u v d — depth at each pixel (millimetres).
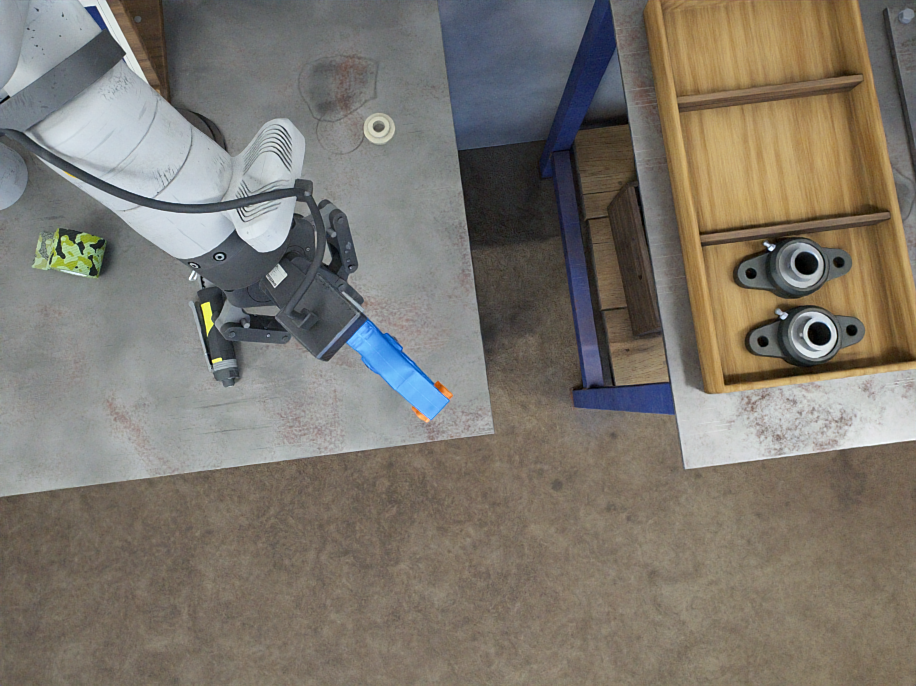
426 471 1555
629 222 1271
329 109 831
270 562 1536
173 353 802
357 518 1545
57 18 310
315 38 841
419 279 810
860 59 695
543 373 1577
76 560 1538
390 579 1531
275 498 1550
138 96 326
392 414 793
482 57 1199
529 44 1175
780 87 693
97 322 806
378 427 792
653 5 699
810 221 679
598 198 1414
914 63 722
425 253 813
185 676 1512
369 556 1536
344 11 844
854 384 695
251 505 1549
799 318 670
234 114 831
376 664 1513
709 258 701
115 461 789
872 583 1526
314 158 825
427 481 1553
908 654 1510
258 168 374
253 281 424
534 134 1593
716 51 724
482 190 1622
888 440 690
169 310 807
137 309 807
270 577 1533
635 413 1567
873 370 657
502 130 1544
